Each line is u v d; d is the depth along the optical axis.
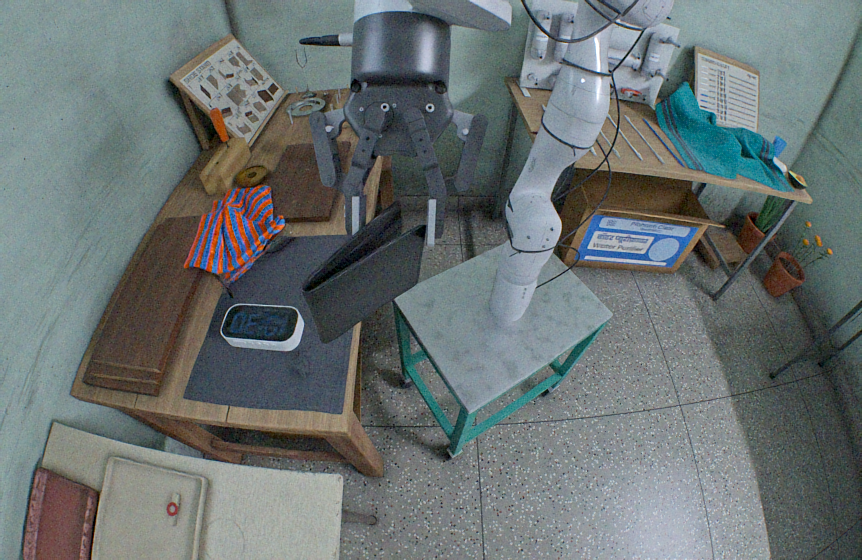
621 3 0.306
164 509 0.406
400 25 0.200
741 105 1.176
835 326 0.937
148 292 0.624
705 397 1.282
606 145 1.013
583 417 1.262
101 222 0.650
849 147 1.059
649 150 1.020
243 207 0.817
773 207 1.626
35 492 0.347
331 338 0.302
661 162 0.979
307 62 1.274
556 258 0.980
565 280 0.932
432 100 0.241
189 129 0.980
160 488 0.424
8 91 0.311
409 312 0.866
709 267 1.745
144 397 0.536
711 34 1.068
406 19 0.199
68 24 0.403
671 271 1.690
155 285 0.635
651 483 1.089
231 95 0.998
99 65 0.543
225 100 0.969
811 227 1.447
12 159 0.365
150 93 0.758
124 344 0.548
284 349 0.603
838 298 1.255
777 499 0.958
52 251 0.502
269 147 1.030
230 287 0.694
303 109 1.193
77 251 0.577
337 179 0.267
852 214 1.119
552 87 1.252
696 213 1.485
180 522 0.398
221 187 0.873
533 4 0.997
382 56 0.209
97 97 0.567
